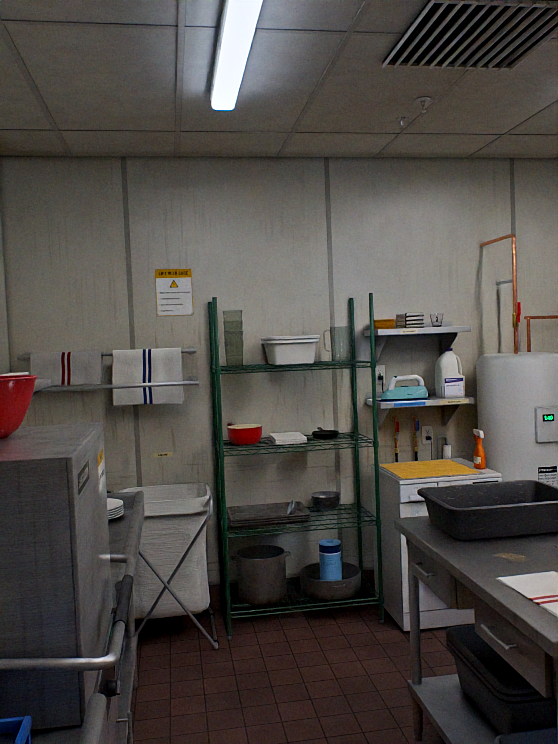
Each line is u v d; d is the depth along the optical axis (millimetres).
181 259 4183
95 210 4091
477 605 2139
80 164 4067
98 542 1787
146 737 2929
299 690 3272
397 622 3949
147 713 3120
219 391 3795
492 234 4498
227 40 2390
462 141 4063
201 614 4238
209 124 3564
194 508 3738
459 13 2417
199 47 2634
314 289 4323
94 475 1769
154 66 2797
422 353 4453
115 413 4156
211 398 4246
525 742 2265
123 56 2689
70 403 4111
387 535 4061
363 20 2463
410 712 3043
